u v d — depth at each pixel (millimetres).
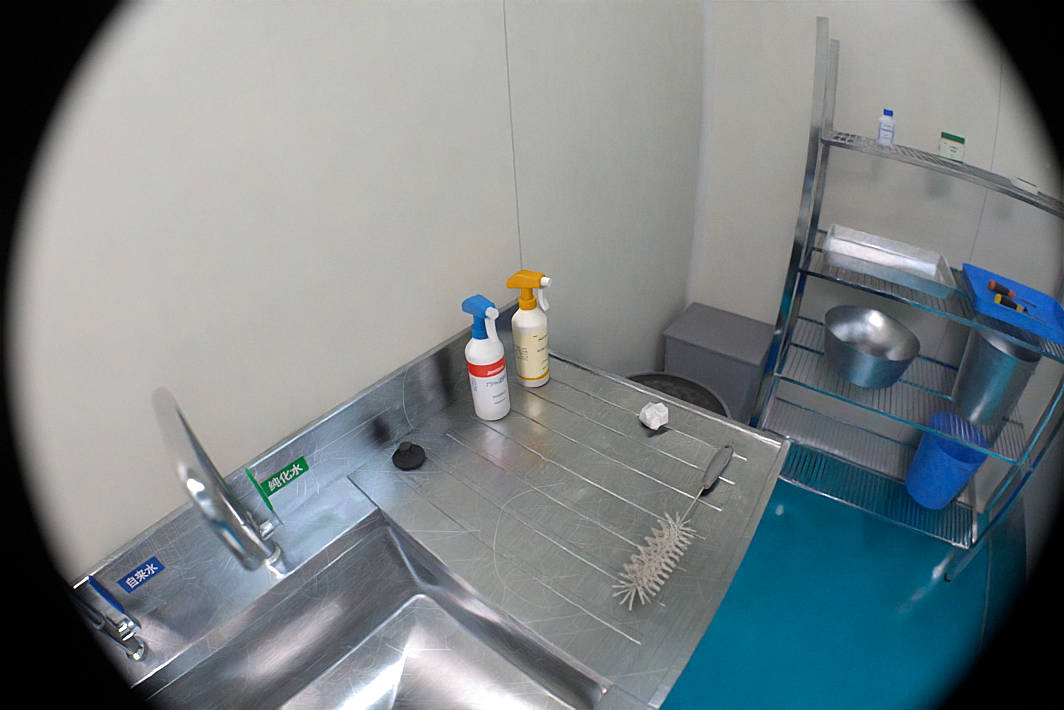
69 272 305
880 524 1364
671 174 1401
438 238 734
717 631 1144
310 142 506
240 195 455
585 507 633
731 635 1125
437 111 646
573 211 1022
